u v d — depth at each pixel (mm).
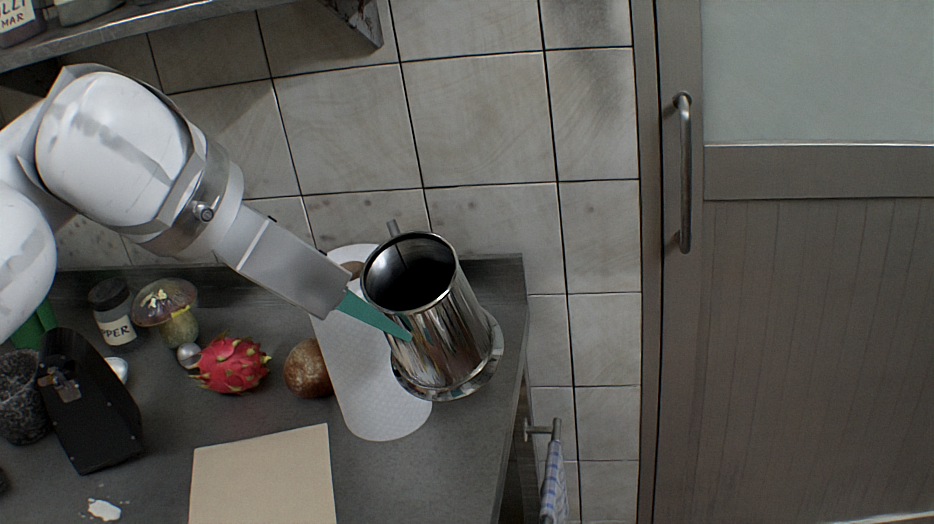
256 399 1062
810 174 999
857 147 961
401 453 938
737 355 1213
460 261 1145
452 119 1045
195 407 1061
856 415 1252
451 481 887
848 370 1196
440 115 1044
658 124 995
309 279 432
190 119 1107
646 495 1420
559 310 1201
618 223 1095
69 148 331
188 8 740
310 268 430
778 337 1181
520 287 1155
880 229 1037
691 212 1068
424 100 1035
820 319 1147
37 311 1143
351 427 972
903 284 1082
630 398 1284
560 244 1131
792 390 1240
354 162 1107
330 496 887
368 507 866
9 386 1067
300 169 1128
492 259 1134
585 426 1338
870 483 1349
